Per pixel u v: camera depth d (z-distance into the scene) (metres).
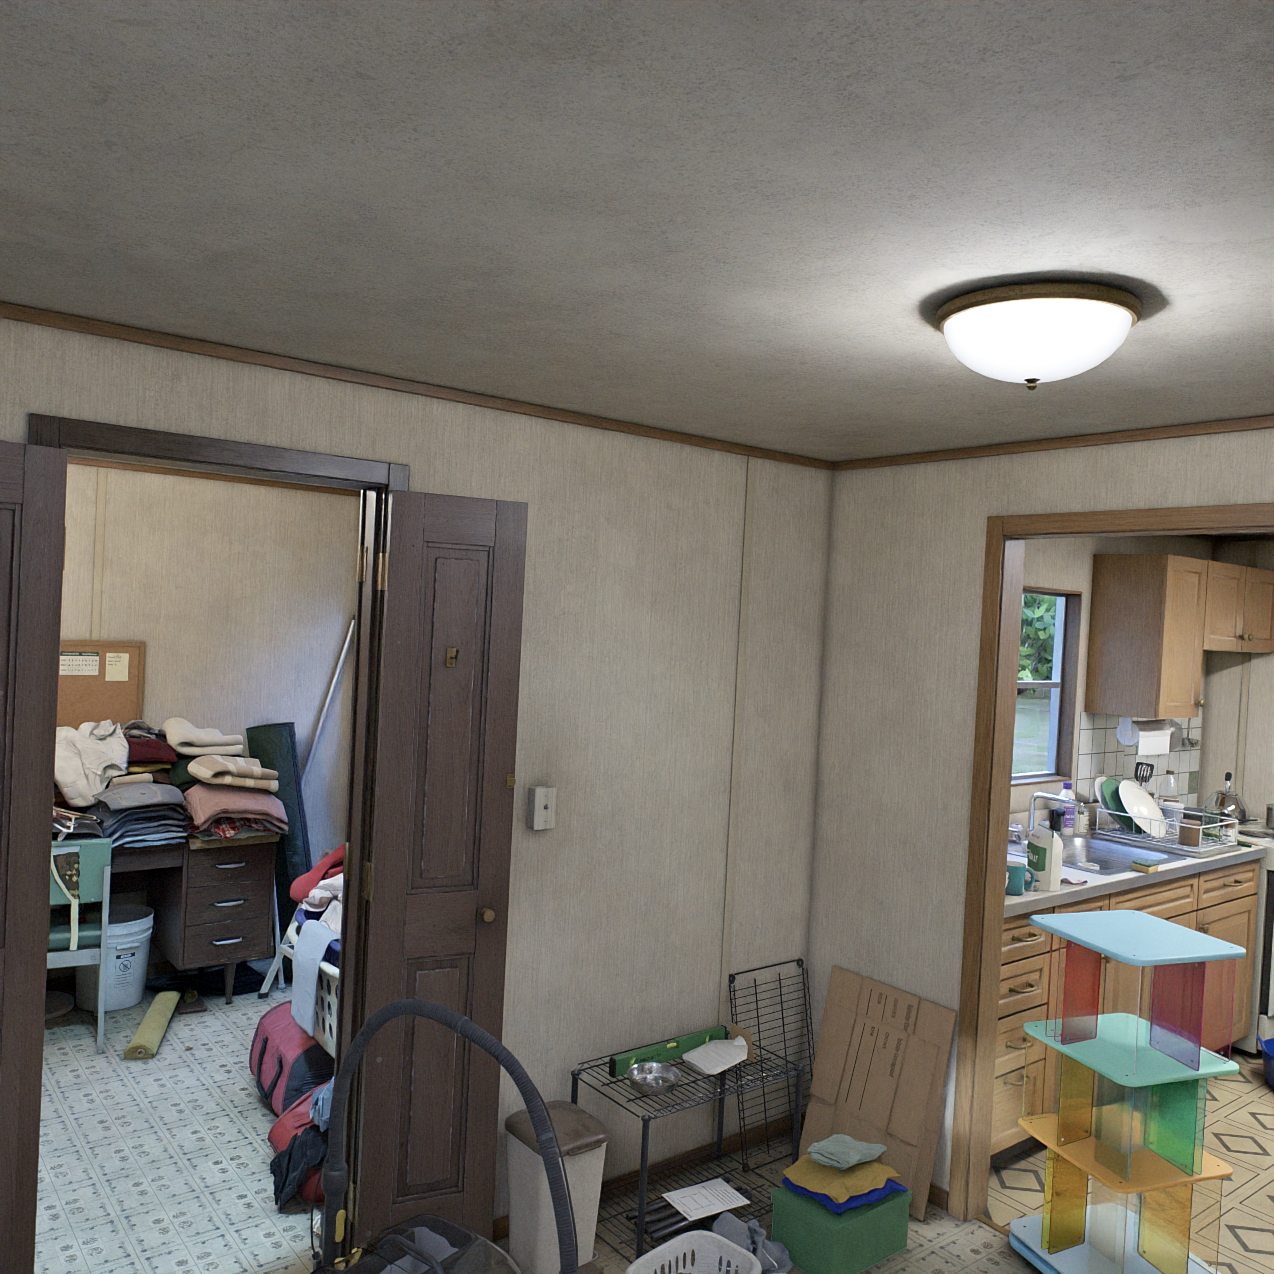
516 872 2.944
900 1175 2.996
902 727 3.403
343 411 2.579
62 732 4.390
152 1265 2.769
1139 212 1.397
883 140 1.229
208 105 1.227
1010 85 1.092
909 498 3.407
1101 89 1.091
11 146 1.369
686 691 3.297
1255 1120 3.947
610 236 1.584
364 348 2.357
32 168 1.438
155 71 1.153
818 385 2.494
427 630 2.668
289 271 1.832
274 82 1.164
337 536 5.301
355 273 1.824
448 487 2.762
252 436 2.448
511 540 2.741
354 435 2.599
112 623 4.686
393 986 2.655
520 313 2.018
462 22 1.026
